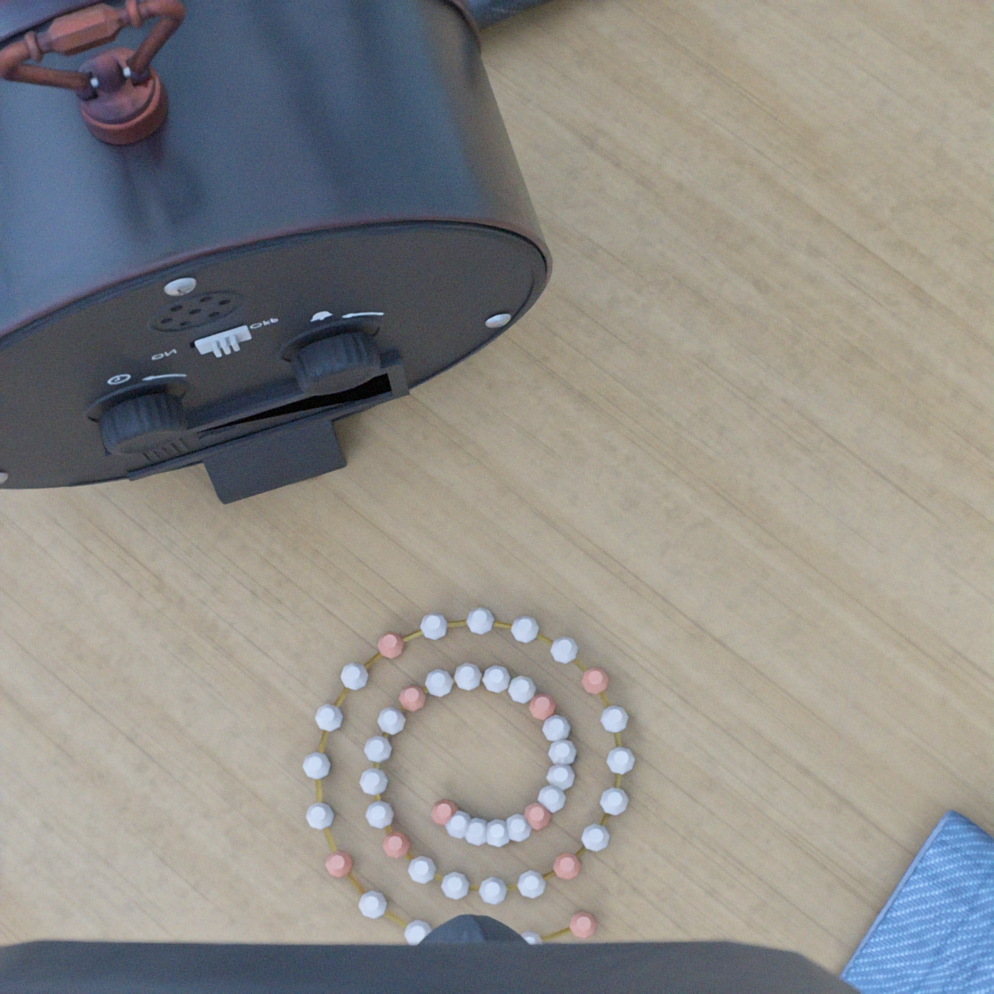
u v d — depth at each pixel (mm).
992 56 432
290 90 296
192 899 387
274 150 292
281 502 409
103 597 405
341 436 413
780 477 407
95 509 410
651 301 419
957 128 428
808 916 382
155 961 88
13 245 291
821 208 423
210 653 401
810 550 402
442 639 400
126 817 392
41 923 386
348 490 409
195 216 287
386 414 414
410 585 403
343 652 400
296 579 404
